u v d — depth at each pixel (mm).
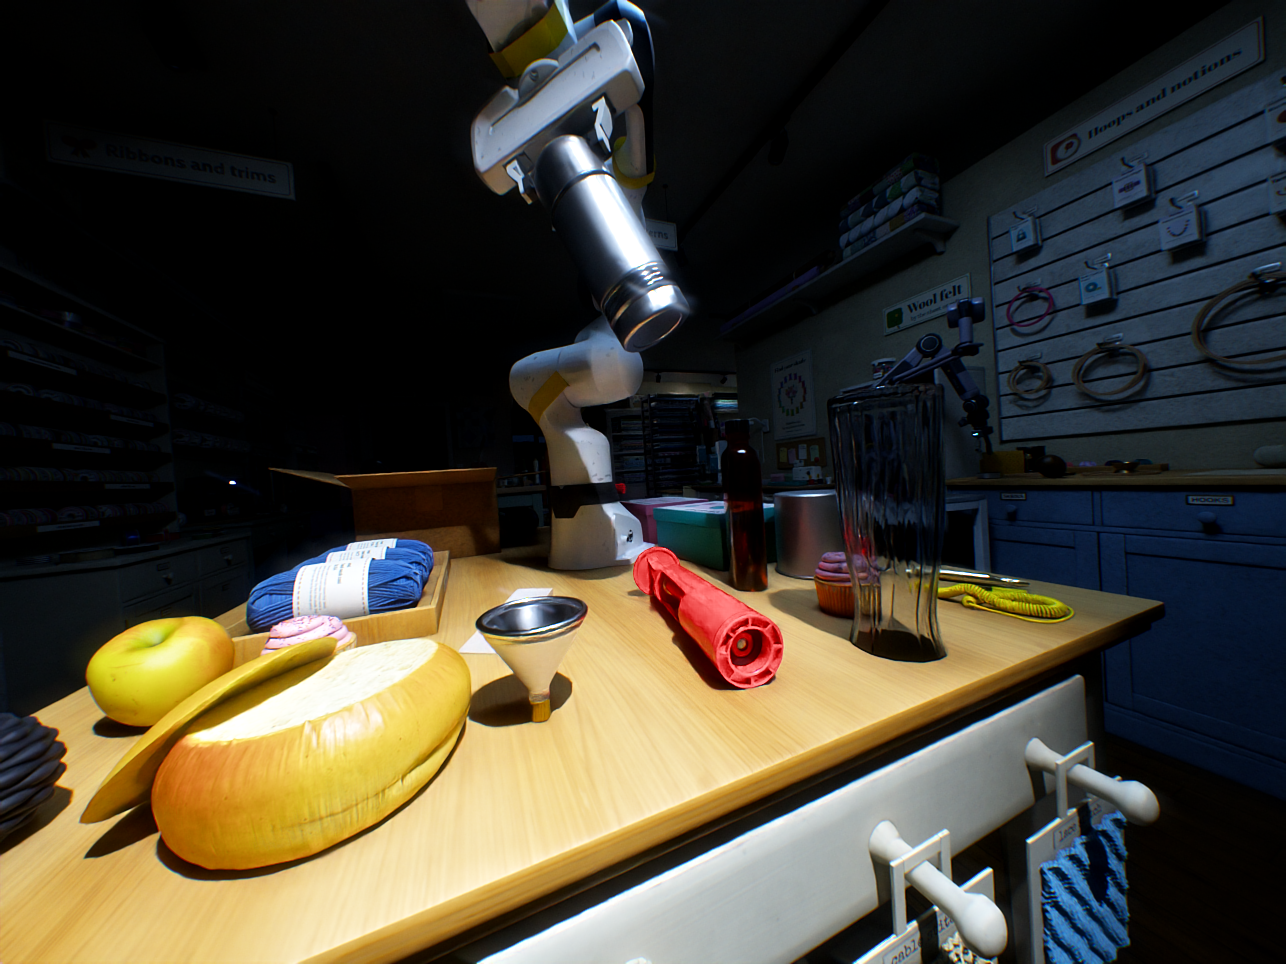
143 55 1440
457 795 204
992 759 293
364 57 1497
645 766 215
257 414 3642
